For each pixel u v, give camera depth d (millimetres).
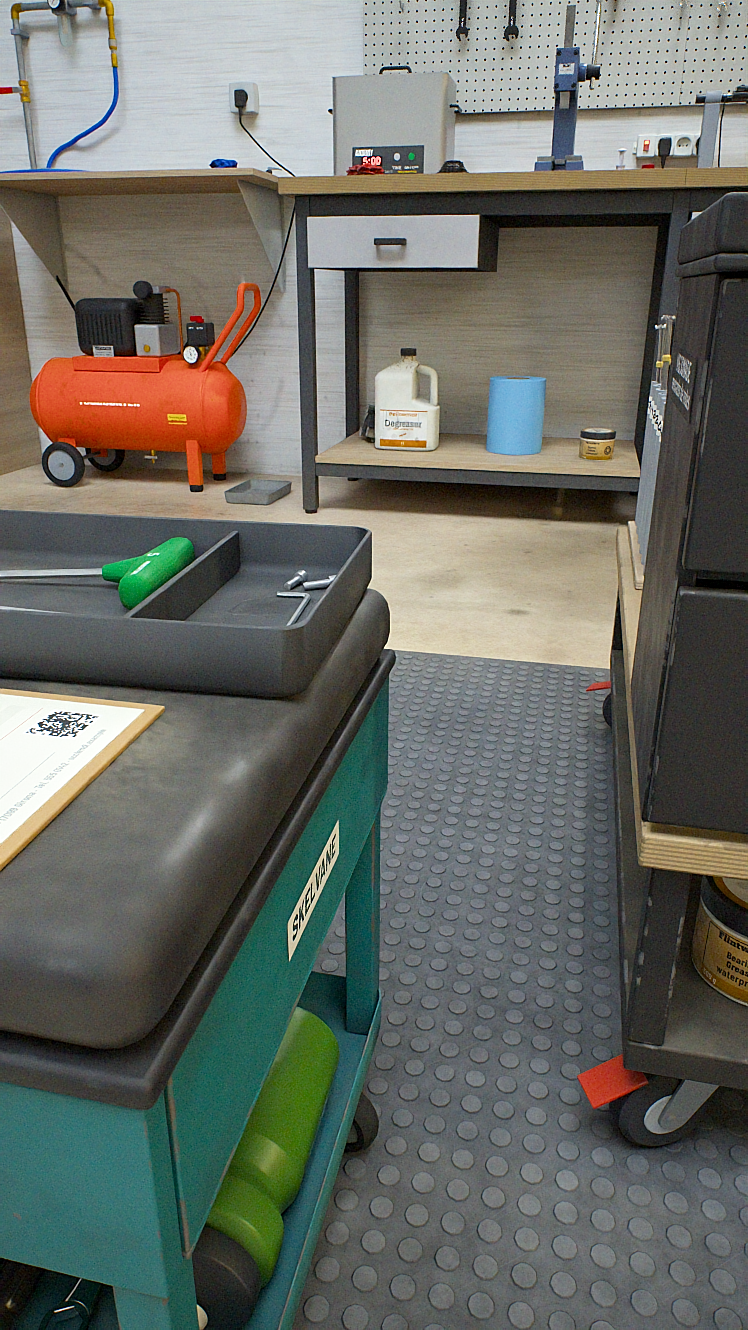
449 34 2612
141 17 2796
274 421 3180
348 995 684
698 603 498
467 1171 679
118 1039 270
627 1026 637
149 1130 284
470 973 874
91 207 3046
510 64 2606
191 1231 327
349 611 502
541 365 2914
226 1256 471
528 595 1967
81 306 2828
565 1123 717
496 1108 730
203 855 310
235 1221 484
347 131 2508
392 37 2646
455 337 2941
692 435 488
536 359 2911
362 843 566
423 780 1219
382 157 2511
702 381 471
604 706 1340
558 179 2167
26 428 3313
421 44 2637
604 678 1541
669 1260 617
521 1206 652
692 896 785
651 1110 673
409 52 2651
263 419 3187
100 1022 265
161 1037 287
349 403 3024
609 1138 706
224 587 556
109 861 297
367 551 545
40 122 2980
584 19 2527
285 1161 531
